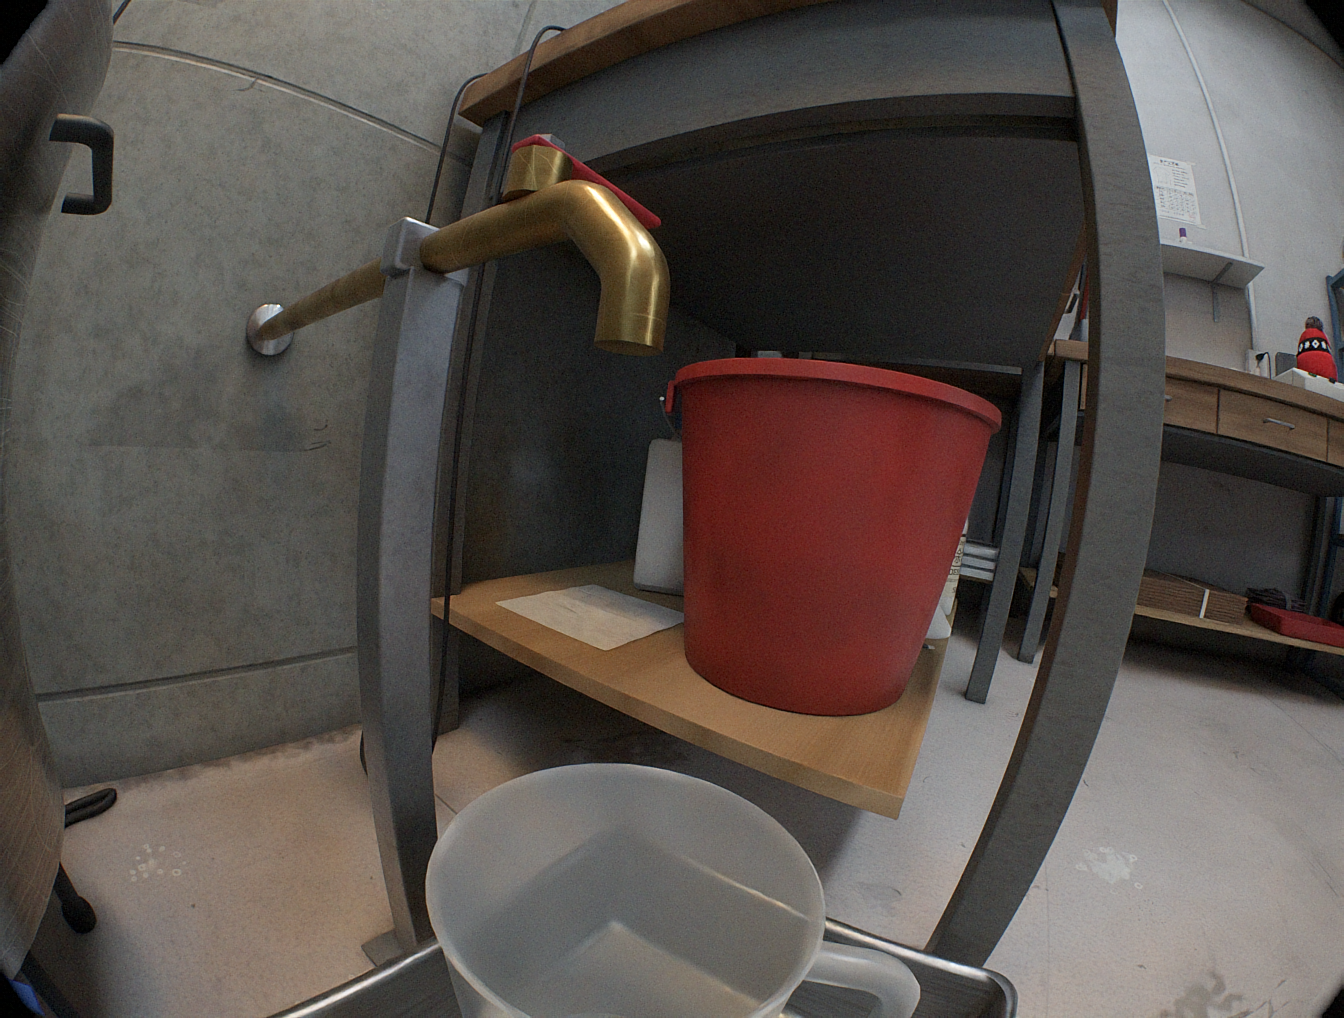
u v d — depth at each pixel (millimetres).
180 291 312
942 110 265
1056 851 421
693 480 425
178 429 340
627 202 213
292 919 253
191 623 369
